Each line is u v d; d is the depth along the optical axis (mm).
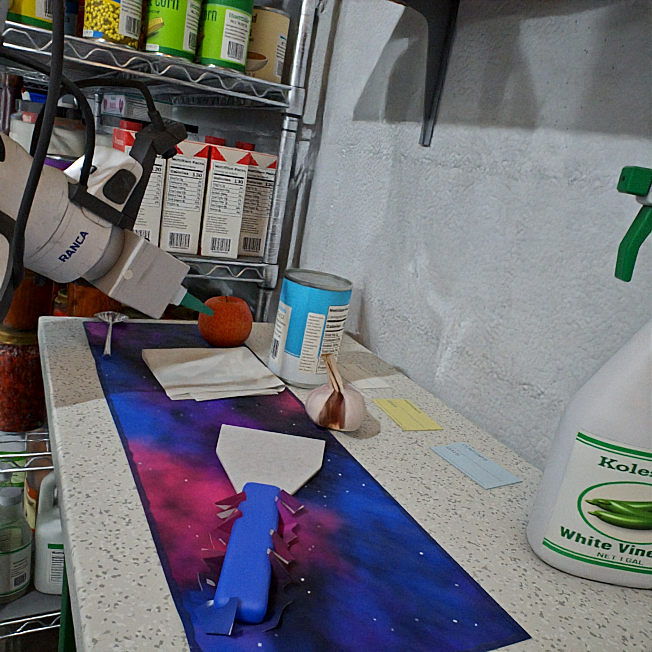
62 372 569
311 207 1029
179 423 508
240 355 664
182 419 516
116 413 507
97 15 794
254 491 404
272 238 990
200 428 506
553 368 570
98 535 357
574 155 553
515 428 610
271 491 407
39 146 402
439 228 724
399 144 803
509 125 627
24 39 901
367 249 867
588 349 536
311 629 314
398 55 810
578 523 386
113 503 389
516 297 613
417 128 769
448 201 711
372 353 791
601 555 388
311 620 320
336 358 646
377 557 381
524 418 600
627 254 358
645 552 385
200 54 881
